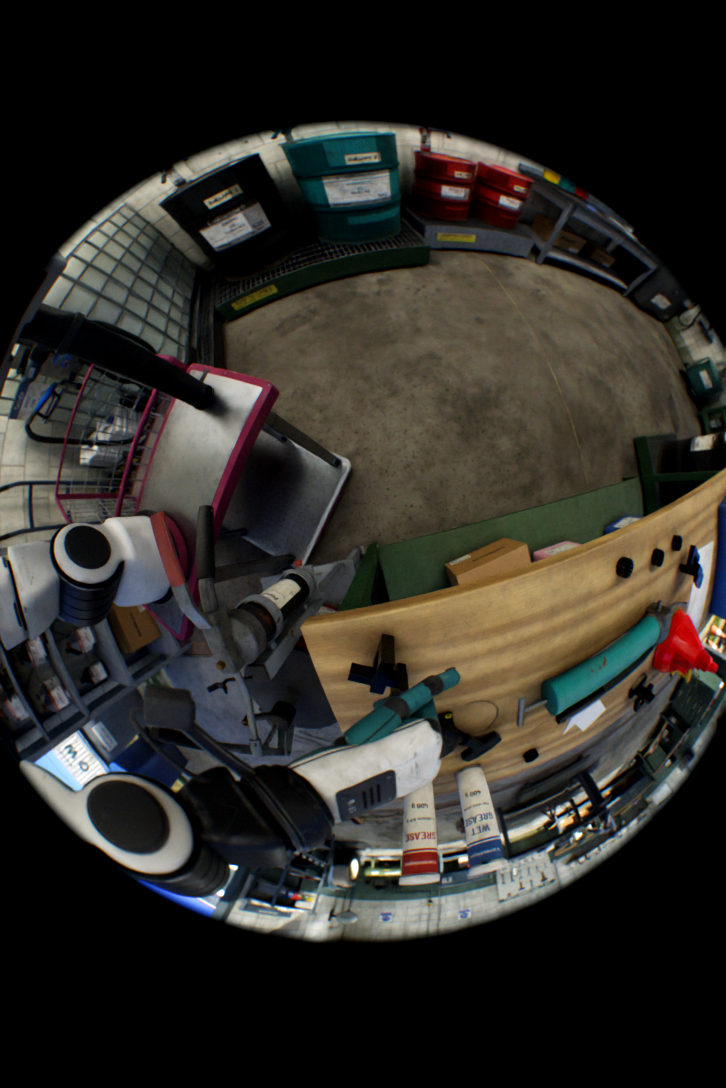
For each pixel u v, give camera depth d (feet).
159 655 4.814
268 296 3.456
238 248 2.121
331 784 0.298
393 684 0.820
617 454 3.142
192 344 3.423
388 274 3.342
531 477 3.520
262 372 3.882
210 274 3.264
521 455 3.506
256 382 1.090
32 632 0.312
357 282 3.447
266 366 3.861
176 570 0.671
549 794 4.114
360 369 3.685
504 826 3.351
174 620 1.308
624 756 3.473
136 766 3.617
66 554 0.532
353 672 0.849
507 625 0.887
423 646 0.938
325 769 0.323
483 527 3.226
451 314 3.335
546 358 3.180
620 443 3.093
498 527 3.197
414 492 3.802
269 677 0.967
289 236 2.378
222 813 0.170
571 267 2.356
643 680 0.749
